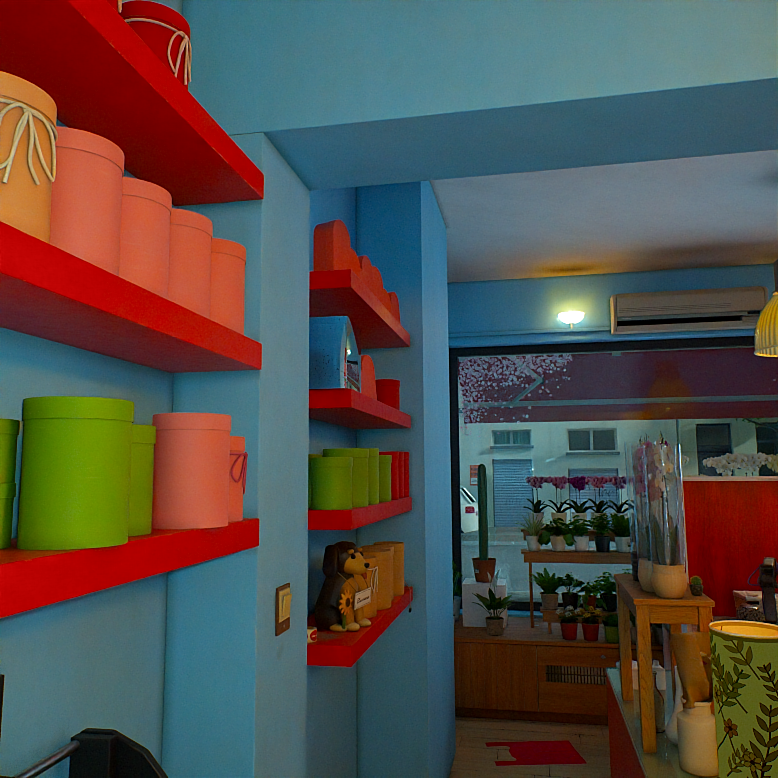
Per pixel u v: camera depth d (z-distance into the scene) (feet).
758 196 15.828
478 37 6.237
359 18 6.474
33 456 3.769
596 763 15.513
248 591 6.065
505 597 19.392
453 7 6.313
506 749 16.297
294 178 7.378
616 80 5.964
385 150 6.923
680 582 8.427
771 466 19.785
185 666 6.096
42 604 3.377
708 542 17.462
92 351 5.226
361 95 6.386
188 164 5.666
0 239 3.180
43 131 3.569
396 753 12.346
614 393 26.878
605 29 6.031
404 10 6.399
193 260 5.247
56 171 3.956
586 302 21.857
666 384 25.993
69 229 3.939
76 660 4.977
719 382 25.626
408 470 12.599
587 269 21.396
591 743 16.637
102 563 3.849
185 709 6.053
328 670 10.923
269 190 6.641
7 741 4.324
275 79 6.565
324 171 7.394
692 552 17.510
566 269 21.374
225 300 5.797
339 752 11.391
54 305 3.798
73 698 4.937
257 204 6.458
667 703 10.097
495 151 6.966
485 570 20.213
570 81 6.037
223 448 5.205
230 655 6.032
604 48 6.014
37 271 3.410
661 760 8.132
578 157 7.119
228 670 6.021
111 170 4.154
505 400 27.963
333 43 6.495
